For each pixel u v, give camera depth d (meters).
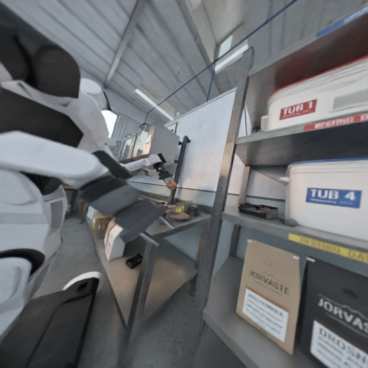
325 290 0.272
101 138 0.461
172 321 0.592
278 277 0.305
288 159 0.512
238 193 0.754
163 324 0.574
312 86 0.331
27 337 0.394
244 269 0.356
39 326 0.425
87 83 0.376
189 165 1.121
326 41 0.309
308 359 0.264
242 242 0.679
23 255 0.315
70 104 0.302
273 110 0.395
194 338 0.342
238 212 0.403
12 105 0.262
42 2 1.279
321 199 0.282
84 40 1.588
